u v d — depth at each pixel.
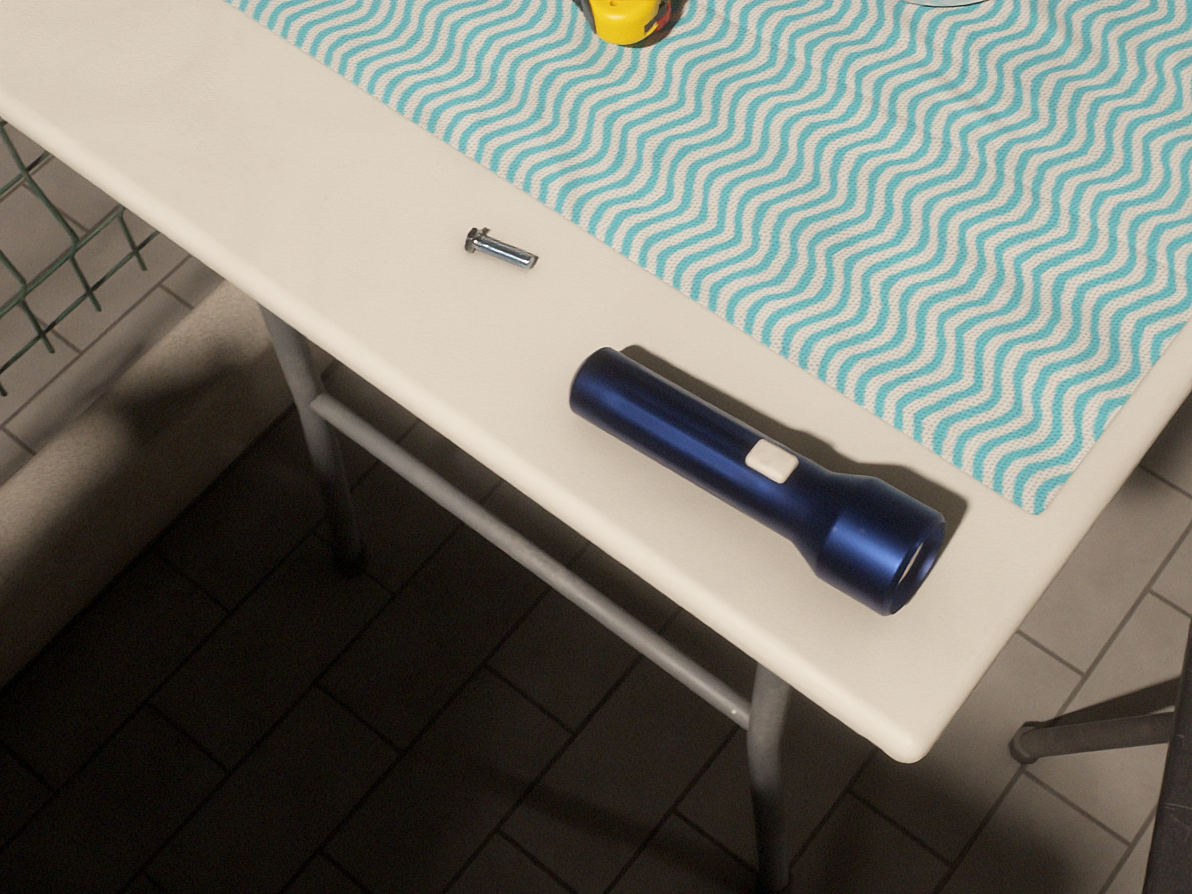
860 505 0.533
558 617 1.362
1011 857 1.252
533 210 0.649
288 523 1.414
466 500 1.051
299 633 1.363
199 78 0.689
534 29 0.695
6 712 1.337
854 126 0.663
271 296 0.636
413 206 0.652
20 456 1.455
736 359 0.612
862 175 0.651
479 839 1.273
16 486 1.311
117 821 1.289
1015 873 1.246
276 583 1.386
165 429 1.334
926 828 1.265
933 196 0.645
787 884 1.218
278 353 1.042
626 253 0.636
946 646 0.553
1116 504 1.396
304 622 1.368
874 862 1.254
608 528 0.580
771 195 0.648
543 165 0.659
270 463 1.443
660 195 0.650
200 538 1.409
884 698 0.545
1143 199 0.641
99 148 0.672
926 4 0.688
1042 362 0.606
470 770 1.300
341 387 1.480
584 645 1.349
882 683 0.548
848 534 0.531
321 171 0.662
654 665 1.339
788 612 0.561
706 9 0.697
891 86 0.673
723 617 0.564
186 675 1.348
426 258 0.639
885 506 0.532
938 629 0.556
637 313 0.624
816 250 0.634
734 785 1.287
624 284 0.630
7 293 1.543
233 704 1.334
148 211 0.660
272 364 1.399
